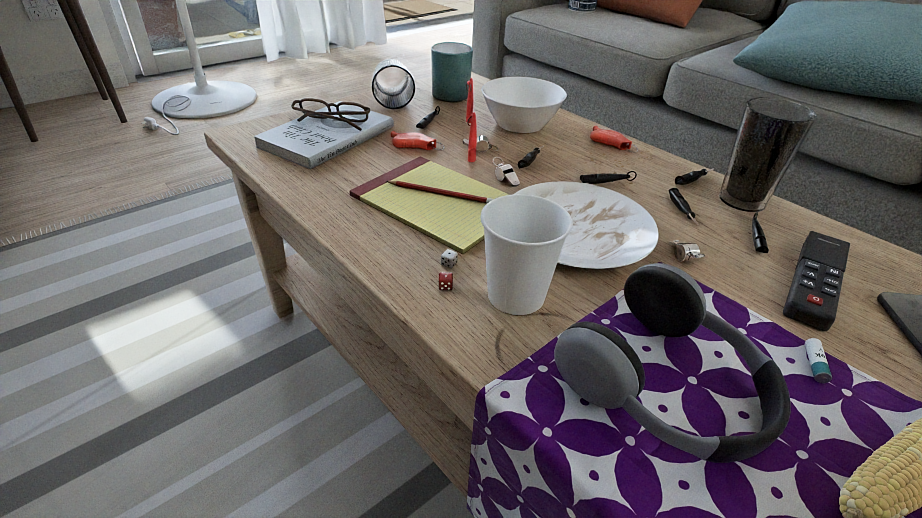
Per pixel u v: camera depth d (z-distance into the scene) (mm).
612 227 698
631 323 559
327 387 994
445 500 828
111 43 2111
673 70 1305
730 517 396
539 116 895
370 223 695
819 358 509
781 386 452
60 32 1991
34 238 1332
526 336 540
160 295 1181
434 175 790
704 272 636
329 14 2589
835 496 412
